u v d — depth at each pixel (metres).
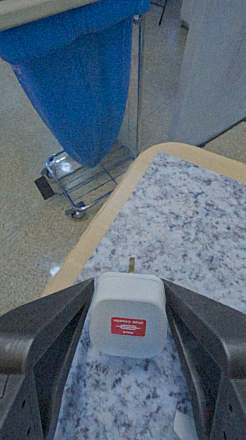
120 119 0.854
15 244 1.118
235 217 0.177
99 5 0.474
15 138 1.504
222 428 0.063
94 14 0.481
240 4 0.764
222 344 0.062
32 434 0.066
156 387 0.126
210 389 0.083
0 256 1.090
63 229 1.150
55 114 0.665
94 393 0.126
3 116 1.625
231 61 0.972
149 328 0.110
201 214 0.179
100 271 0.160
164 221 0.178
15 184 1.308
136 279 0.117
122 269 0.160
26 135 1.514
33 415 0.066
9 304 0.978
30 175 1.338
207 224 0.175
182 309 0.096
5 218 1.196
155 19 2.318
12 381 0.059
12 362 0.060
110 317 0.109
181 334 0.103
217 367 0.090
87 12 0.470
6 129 1.552
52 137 1.494
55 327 0.079
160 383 0.127
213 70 0.946
